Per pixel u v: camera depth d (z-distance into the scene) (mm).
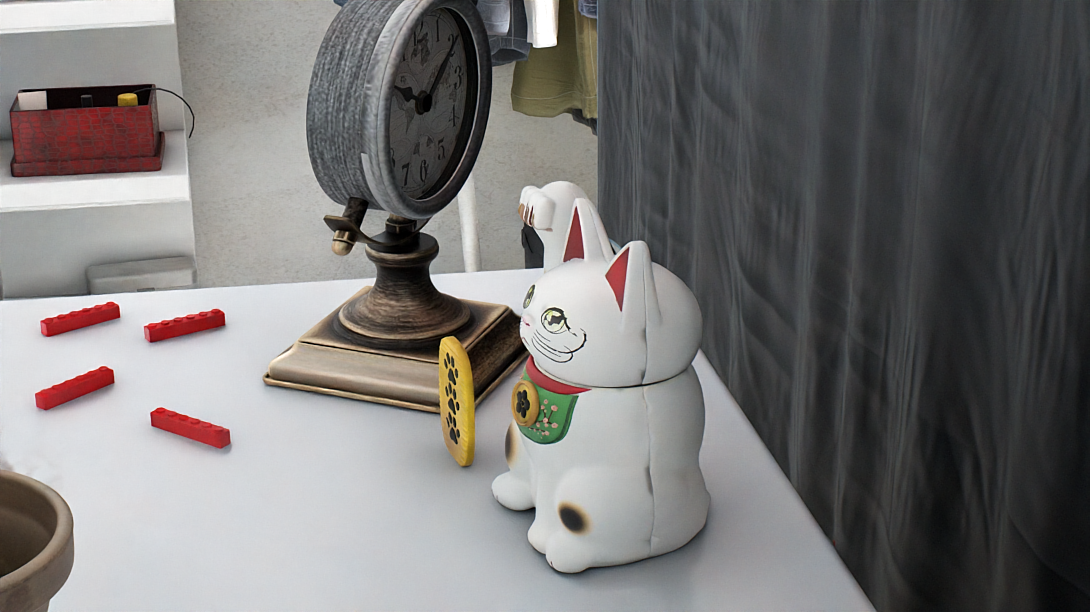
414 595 883
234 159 3175
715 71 1618
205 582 901
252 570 909
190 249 3142
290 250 3244
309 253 3248
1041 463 1008
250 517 957
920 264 1162
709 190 1667
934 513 1183
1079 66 934
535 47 2686
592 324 865
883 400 1266
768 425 1548
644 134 1875
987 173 1073
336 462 1009
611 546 893
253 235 3229
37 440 1046
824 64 1313
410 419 1054
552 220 921
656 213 1873
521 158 3211
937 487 1175
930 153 1133
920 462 1188
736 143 1593
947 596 1188
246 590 893
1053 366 985
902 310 1212
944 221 1120
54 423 1065
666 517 893
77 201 2839
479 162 3209
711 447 1010
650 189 1878
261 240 3233
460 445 993
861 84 1264
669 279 886
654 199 1872
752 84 1492
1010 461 1066
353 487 983
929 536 1193
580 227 904
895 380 1237
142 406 1081
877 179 1229
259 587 895
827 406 1383
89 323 1191
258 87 3131
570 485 888
